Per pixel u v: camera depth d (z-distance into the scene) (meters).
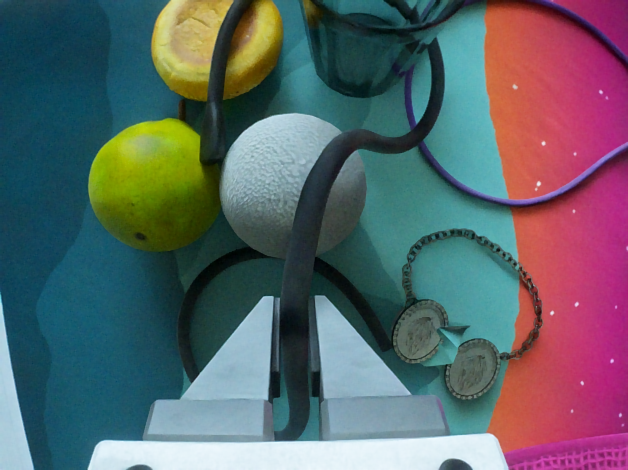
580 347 0.265
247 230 0.200
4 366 0.281
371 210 0.252
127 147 0.184
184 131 0.198
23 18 0.225
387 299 0.263
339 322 0.121
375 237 0.255
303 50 0.232
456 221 0.251
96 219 0.257
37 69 0.235
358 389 0.099
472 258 0.255
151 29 0.230
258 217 0.191
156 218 0.196
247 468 0.071
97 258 0.262
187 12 0.197
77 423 0.287
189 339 0.267
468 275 0.257
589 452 0.277
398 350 0.259
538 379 0.271
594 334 0.263
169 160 0.187
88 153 0.248
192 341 0.272
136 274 0.264
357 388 0.099
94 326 0.272
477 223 0.251
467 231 0.248
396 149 0.187
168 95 0.240
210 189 0.205
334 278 0.253
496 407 0.275
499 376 0.271
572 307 0.260
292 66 0.234
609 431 0.277
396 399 0.092
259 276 0.262
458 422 0.278
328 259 0.259
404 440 0.075
